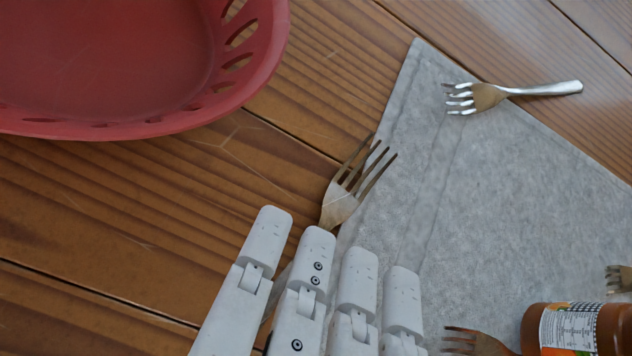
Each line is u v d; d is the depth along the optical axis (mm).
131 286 179
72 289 170
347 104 238
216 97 163
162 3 198
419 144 253
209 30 205
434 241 248
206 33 205
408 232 241
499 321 262
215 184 200
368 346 109
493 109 285
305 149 223
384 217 236
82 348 168
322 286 120
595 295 305
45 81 173
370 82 247
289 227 136
